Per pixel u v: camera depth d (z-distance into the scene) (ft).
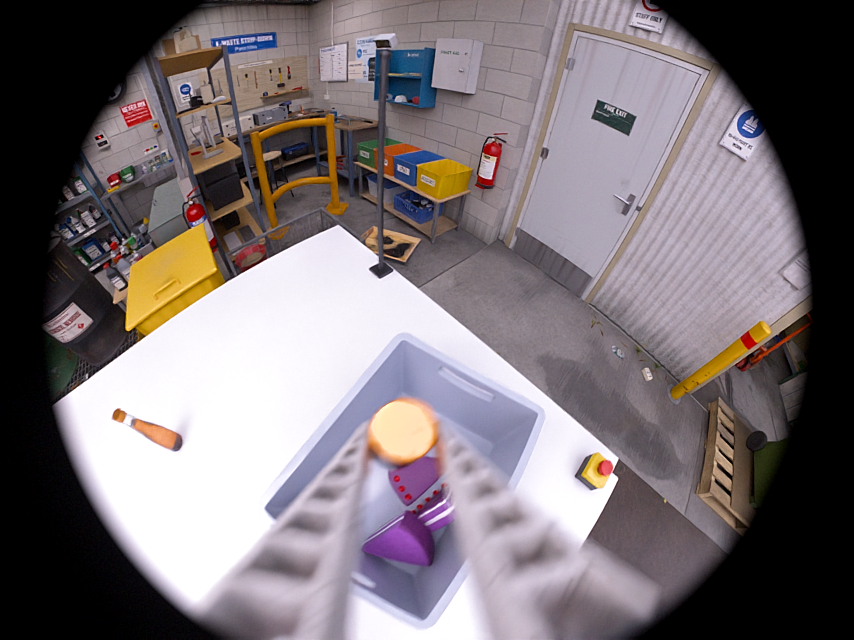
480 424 1.800
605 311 6.801
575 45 3.408
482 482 0.244
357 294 2.717
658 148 3.595
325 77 8.738
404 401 0.368
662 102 2.970
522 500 0.195
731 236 3.189
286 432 1.771
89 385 1.473
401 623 0.985
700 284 4.232
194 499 1.245
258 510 0.870
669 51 2.271
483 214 7.806
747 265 3.102
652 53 2.508
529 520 0.173
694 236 3.895
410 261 7.425
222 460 1.508
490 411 1.607
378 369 1.449
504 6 3.373
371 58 6.685
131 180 5.360
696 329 4.687
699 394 5.345
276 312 2.467
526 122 5.331
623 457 4.312
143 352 1.892
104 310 3.519
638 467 4.133
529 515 0.175
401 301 2.713
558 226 6.669
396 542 1.171
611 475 1.715
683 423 4.764
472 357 2.383
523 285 7.299
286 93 9.033
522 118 5.147
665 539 2.998
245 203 5.806
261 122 7.984
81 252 5.179
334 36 6.893
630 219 4.998
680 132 3.037
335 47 7.224
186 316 2.277
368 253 3.139
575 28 3.114
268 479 1.513
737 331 3.727
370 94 7.867
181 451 1.444
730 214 3.042
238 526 1.226
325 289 2.719
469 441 1.895
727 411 4.472
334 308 2.575
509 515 0.199
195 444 1.519
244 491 1.407
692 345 4.901
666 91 2.781
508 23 3.636
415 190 7.154
